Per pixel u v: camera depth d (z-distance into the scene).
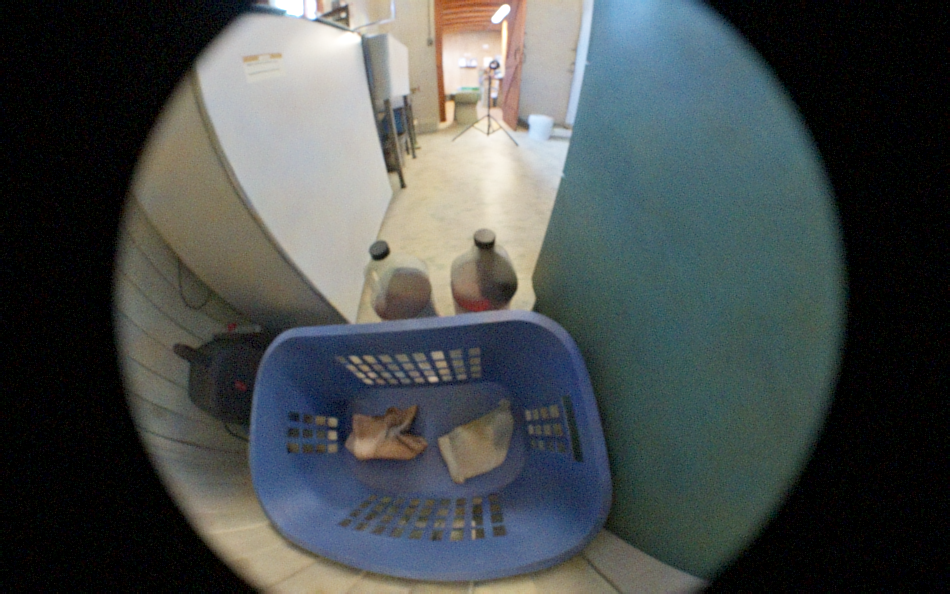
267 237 0.233
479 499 0.336
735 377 0.067
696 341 0.110
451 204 0.938
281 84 0.132
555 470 0.272
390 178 1.150
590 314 0.287
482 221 0.861
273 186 0.215
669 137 0.097
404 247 0.770
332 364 0.358
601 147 0.192
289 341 0.275
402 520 0.287
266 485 0.127
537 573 0.106
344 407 0.427
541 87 1.871
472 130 1.884
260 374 0.224
